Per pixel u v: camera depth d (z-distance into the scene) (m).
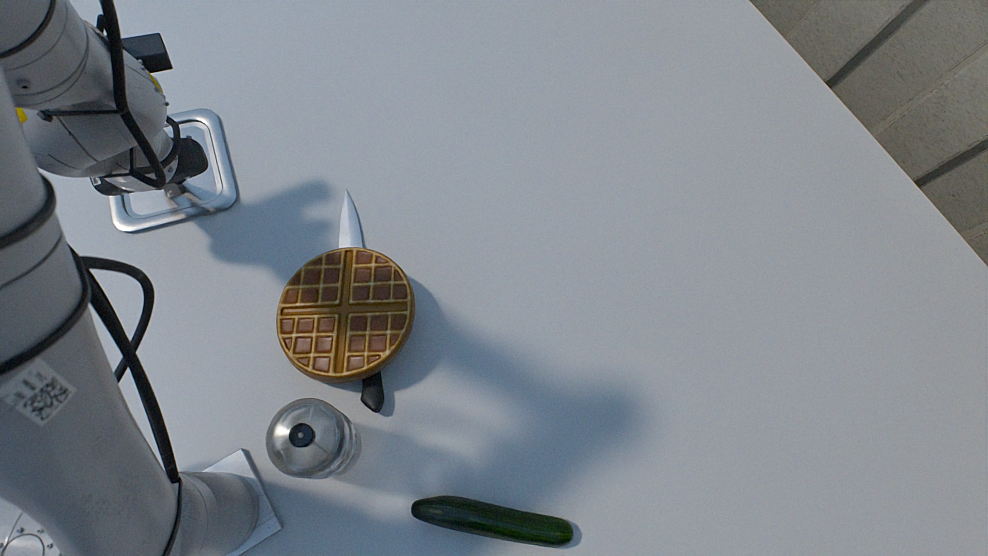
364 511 0.619
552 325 0.735
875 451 0.743
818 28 1.066
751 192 0.868
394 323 0.634
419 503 0.611
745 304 0.793
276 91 0.798
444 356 0.697
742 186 0.869
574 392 0.707
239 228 0.715
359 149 0.785
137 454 0.291
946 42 0.910
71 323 0.216
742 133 0.909
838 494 0.713
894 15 0.943
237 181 0.738
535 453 0.672
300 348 0.628
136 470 0.288
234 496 0.521
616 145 0.859
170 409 0.625
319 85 0.813
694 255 0.809
